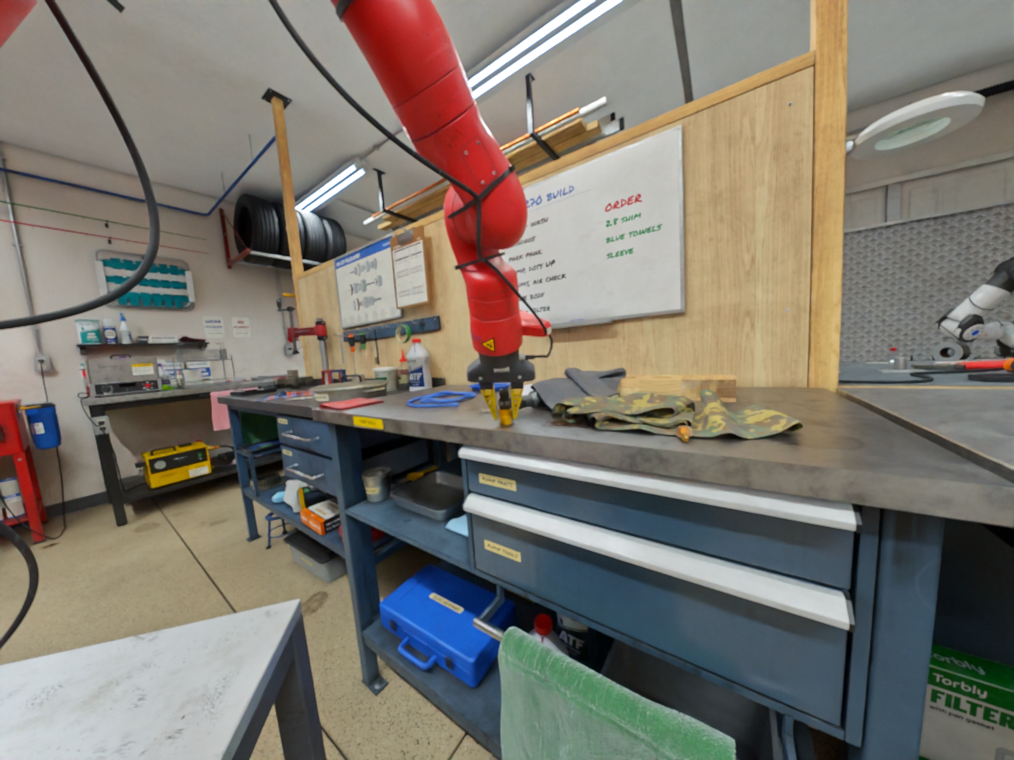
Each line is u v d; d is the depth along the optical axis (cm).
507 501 55.7
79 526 214.1
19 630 125.9
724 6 159.2
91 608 136.5
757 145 71.0
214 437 307.8
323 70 19.6
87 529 209.2
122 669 27.3
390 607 93.6
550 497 49.8
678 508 39.2
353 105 21.0
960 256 212.3
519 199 32.1
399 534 76.0
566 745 44.5
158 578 154.6
